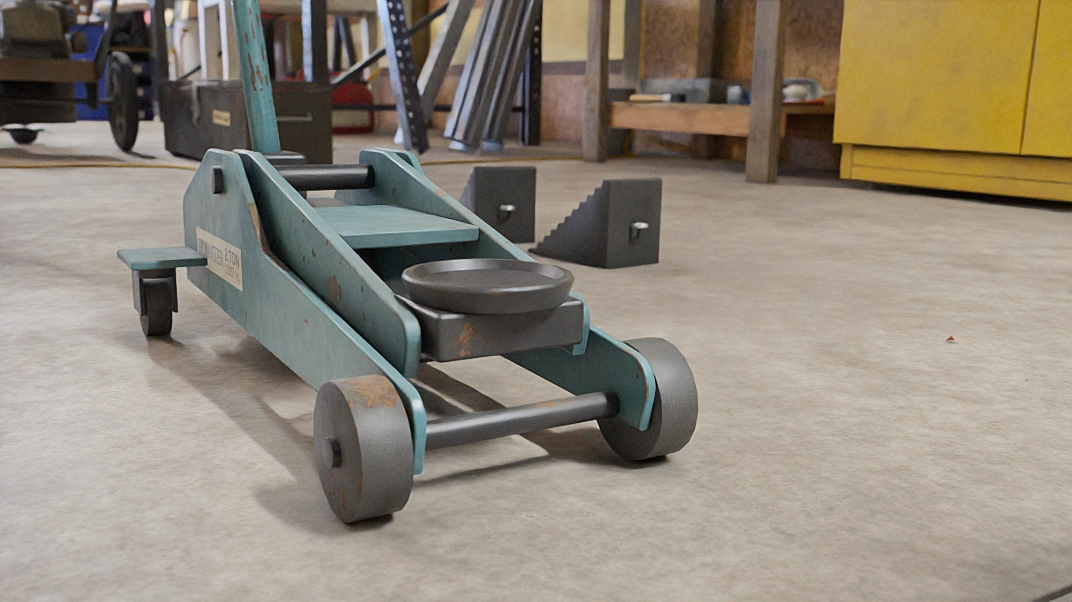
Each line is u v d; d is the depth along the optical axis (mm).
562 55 4990
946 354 948
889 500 599
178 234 1622
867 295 1227
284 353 732
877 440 704
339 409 539
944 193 2613
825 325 1060
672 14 3997
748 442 694
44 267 1306
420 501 583
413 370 586
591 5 3466
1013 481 634
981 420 754
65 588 476
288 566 501
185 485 601
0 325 989
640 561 514
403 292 929
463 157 3718
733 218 1989
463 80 4247
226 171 830
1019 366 911
